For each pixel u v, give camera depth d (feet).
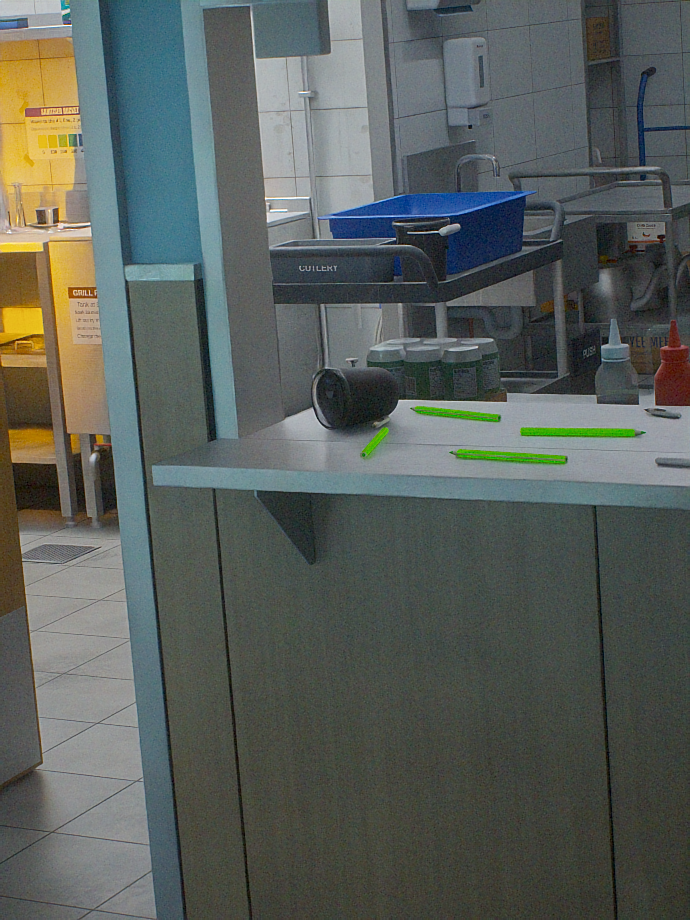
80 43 10.585
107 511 23.861
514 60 22.540
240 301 10.692
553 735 10.207
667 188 21.440
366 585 10.498
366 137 22.604
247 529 10.738
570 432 10.214
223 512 10.781
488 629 10.248
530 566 10.082
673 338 10.868
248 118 10.700
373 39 20.155
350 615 10.573
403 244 17.571
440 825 10.586
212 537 10.841
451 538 10.238
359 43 22.422
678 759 9.944
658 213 21.542
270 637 10.807
